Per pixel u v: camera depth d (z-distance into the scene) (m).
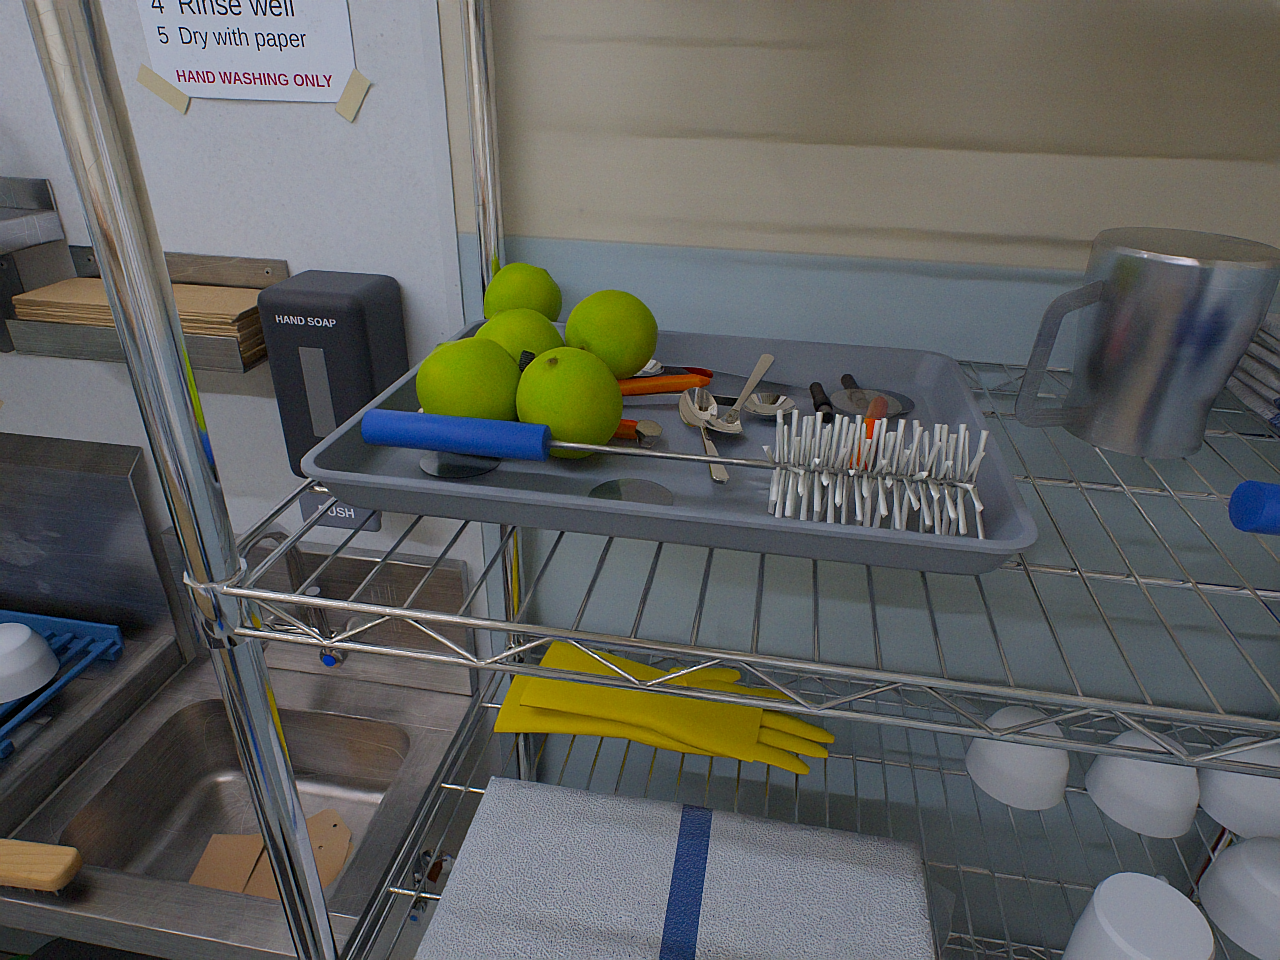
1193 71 0.622
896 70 0.654
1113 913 0.574
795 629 0.918
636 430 0.542
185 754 1.008
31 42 0.760
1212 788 0.758
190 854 0.954
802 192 0.708
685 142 0.706
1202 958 0.546
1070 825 0.981
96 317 0.778
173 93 0.757
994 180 0.678
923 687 0.359
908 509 0.462
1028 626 0.866
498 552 0.438
